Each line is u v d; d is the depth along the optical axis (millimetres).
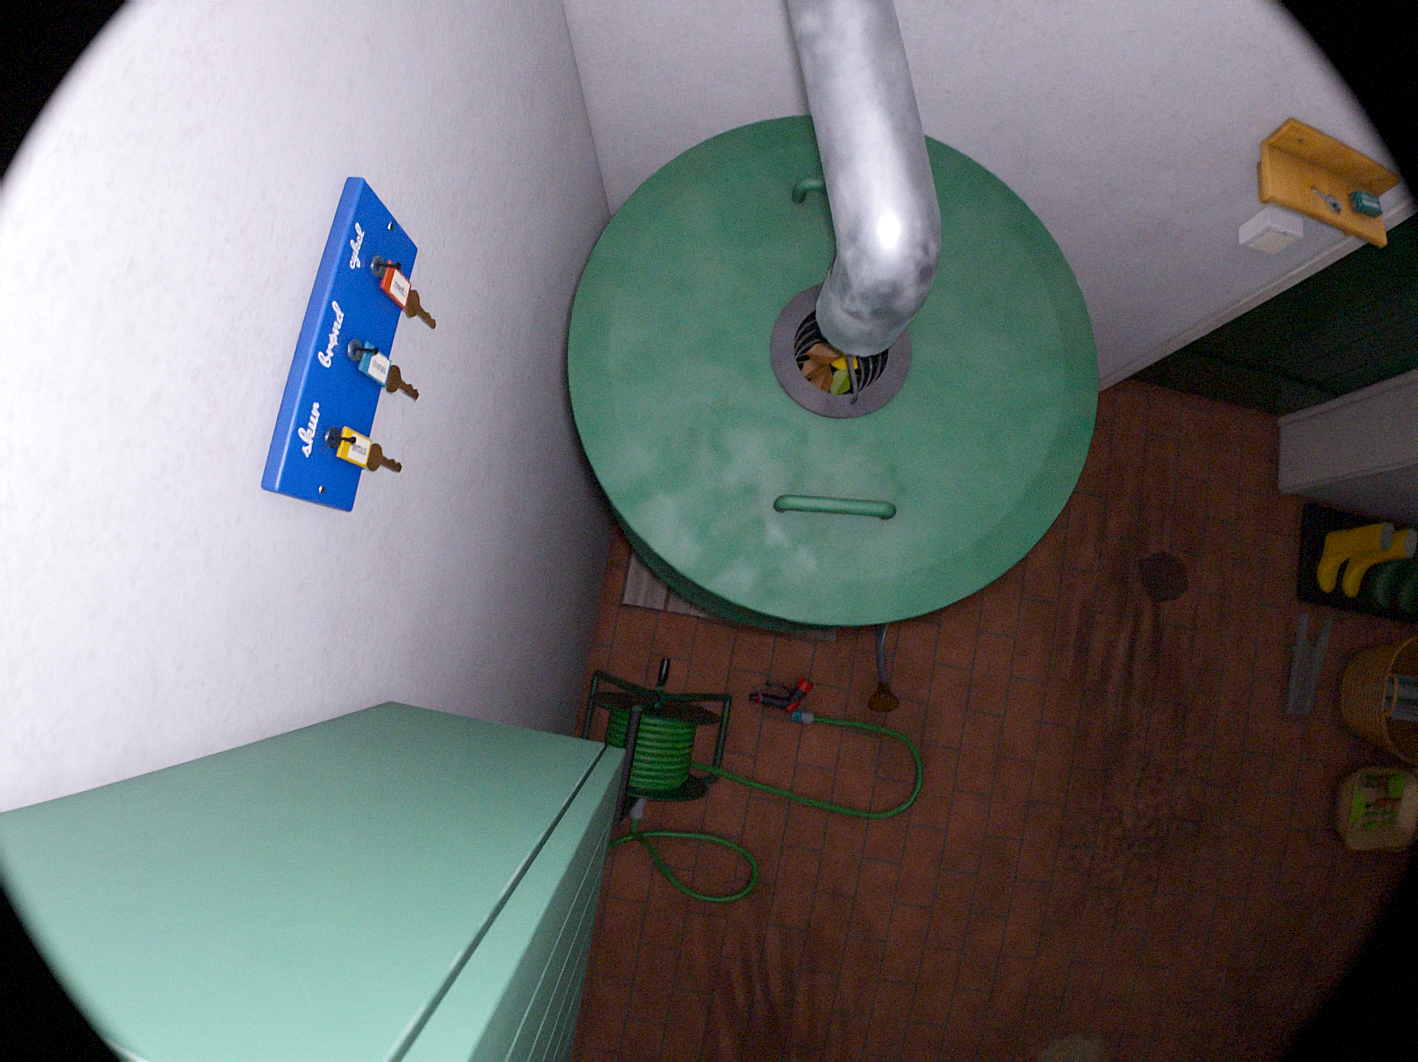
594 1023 1820
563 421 1164
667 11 744
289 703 483
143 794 311
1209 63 638
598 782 526
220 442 368
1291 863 1866
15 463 239
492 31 593
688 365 662
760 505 647
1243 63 620
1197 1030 1811
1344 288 1283
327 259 425
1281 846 1872
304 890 265
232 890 249
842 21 431
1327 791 1889
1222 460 1998
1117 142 801
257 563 422
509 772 501
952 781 1896
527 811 425
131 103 252
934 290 672
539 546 1152
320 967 216
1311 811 1883
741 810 1886
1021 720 1914
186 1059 151
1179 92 693
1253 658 1934
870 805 1888
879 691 1610
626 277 669
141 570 323
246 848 288
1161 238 969
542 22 705
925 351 666
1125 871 1868
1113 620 1945
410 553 655
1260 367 1734
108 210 259
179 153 291
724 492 648
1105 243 1018
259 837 302
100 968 173
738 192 680
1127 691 1923
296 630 479
